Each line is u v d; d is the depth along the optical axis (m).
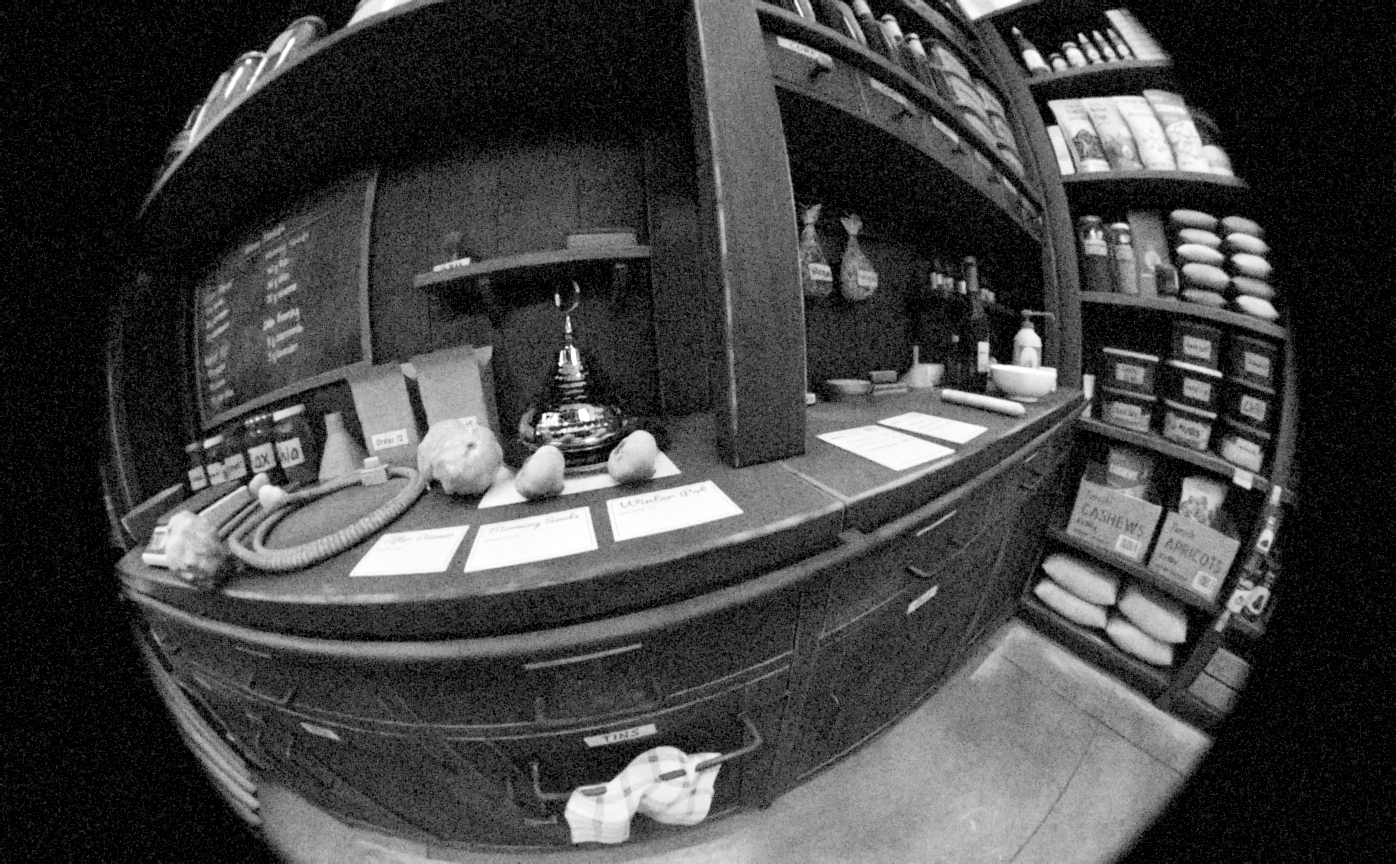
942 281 0.627
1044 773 0.248
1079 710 0.344
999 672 0.656
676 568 0.185
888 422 0.408
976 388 0.586
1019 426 0.346
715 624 0.239
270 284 0.230
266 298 0.232
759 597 0.161
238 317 0.198
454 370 0.354
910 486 0.249
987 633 0.745
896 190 0.511
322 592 0.113
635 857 0.348
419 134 0.294
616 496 0.263
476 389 0.373
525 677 0.193
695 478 0.290
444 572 0.159
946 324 0.790
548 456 0.250
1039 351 0.637
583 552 0.188
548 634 0.132
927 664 0.512
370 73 0.114
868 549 0.186
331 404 0.349
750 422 0.296
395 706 0.154
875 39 0.274
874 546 0.187
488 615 0.151
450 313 0.409
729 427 0.299
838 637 0.309
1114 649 0.386
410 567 0.157
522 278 0.414
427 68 0.168
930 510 0.210
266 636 0.063
